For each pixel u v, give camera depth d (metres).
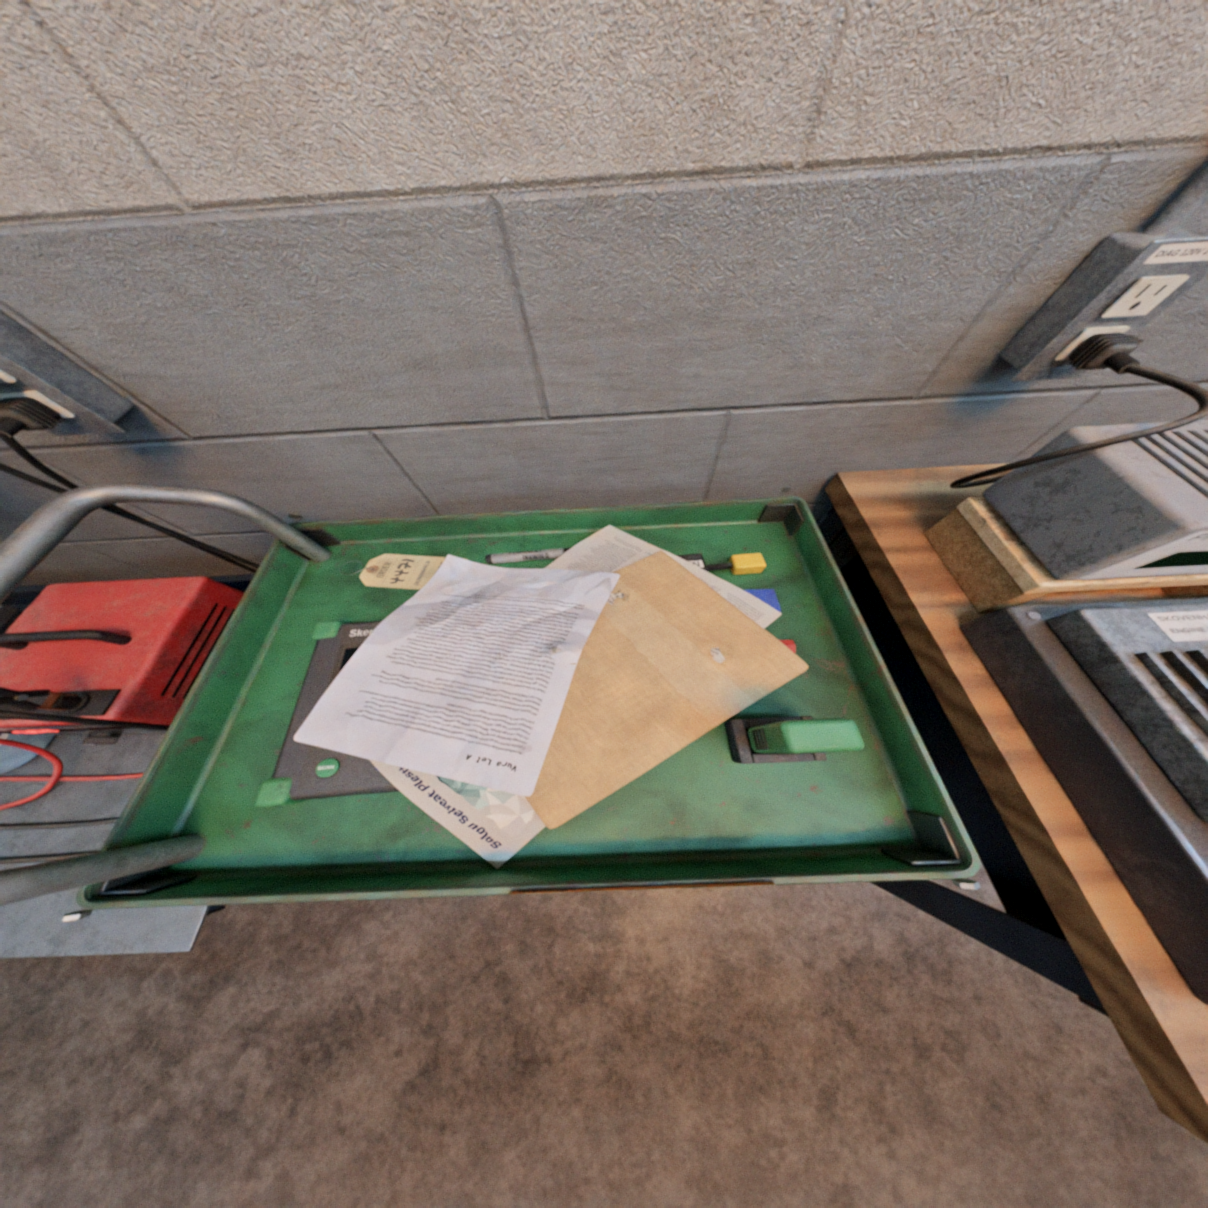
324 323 0.339
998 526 0.381
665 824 0.314
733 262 0.308
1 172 0.247
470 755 0.319
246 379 0.384
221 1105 0.800
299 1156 0.760
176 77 0.215
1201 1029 0.242
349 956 0.921
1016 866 0.428
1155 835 0.261
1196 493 0.268
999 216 0.287
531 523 0.479
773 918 0.928
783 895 0.951
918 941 0.895
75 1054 0.850
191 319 0.331
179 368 0.371
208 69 0.213
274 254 0.292
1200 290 0.341
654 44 0.212
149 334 0.341
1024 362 0.365
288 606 0.449
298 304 0.324
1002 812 0.337
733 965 0.885
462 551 0.485
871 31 0.210
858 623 0.361
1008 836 0.434
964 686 0.366
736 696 0.349
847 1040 0.815
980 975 0.860
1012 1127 0.744
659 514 0.472
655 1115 0.770
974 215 0.286
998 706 0.355
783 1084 0.785
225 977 0.910
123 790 0.595
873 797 0.319
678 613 0.391
